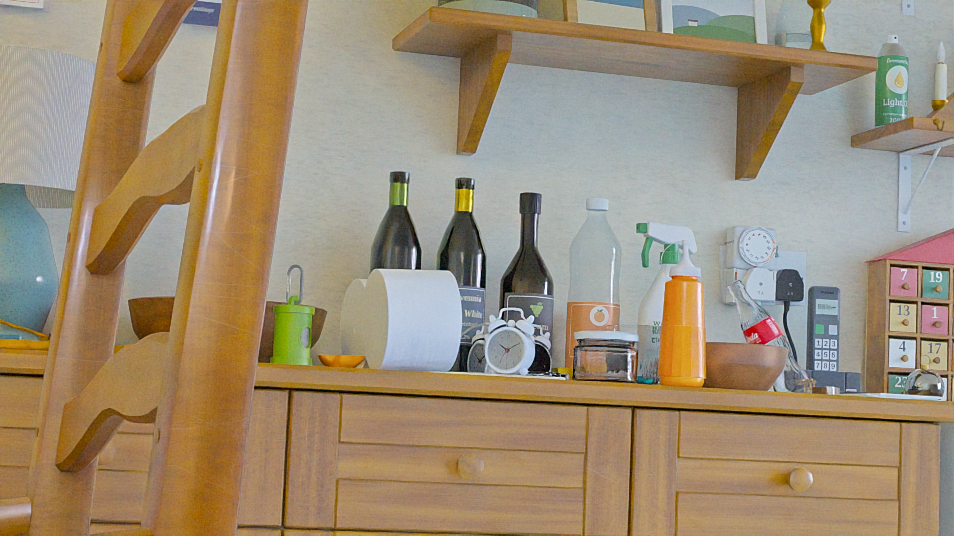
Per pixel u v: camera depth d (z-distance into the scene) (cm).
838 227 298.0
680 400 240.4
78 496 115.7
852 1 302.2
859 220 299.2
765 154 287.4
